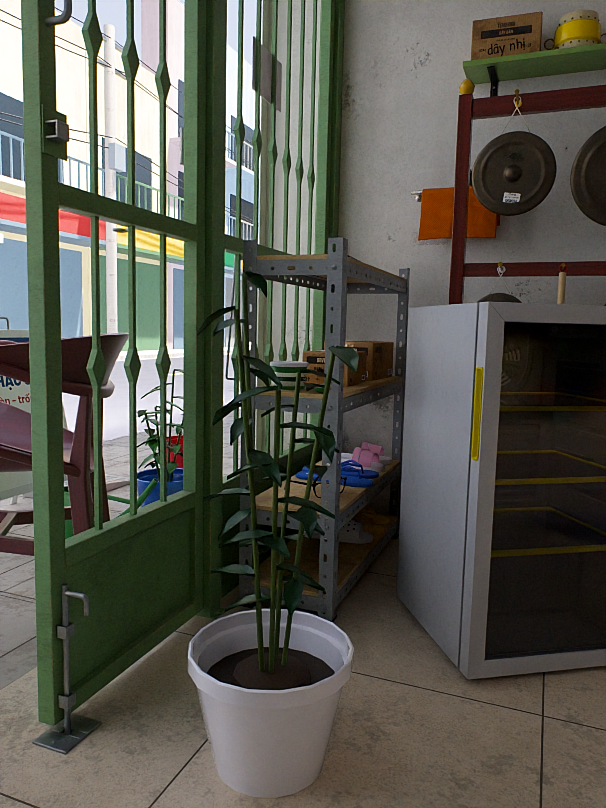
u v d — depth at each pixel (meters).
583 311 1.357
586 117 2.139
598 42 2.019
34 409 1.135
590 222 2.165
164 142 1.428
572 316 1.353
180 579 1.618
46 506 1.147
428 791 1.079
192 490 1.631
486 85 2.245
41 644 1.184
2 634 1.587
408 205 2.386
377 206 2.429
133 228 1.343
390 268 2.434
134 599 1.437
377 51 2.374
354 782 1.096
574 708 1.329
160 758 1.145
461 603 1.433
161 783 1.083
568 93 1.962
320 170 2.392
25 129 1.083
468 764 1.149
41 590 1.171
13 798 1.040
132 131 1.320
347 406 1.699
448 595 1.496
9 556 2.116
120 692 1.348
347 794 1.068
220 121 1.587
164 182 1.437
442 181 2.332
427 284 2.388
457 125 2.085
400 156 2.379
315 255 1.603
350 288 2.391
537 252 2.236
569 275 2.011
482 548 1.372
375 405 2.508
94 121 1.211
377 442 2.520
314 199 2.520
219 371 1.663
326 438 1.070
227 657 1.216
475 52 2.098
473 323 1.372
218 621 1.222
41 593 1.172
